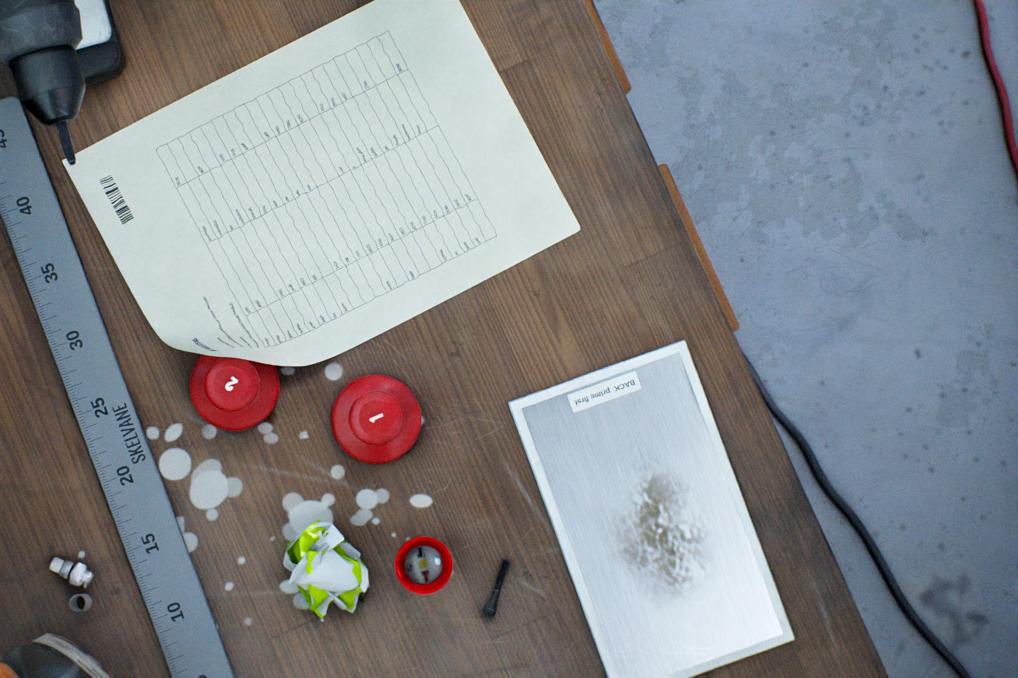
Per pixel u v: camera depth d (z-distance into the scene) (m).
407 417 1.707
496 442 1.722
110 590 1.714
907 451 2.670
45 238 1.726
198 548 1.717
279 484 1.720
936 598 2.659
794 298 2.682
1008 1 2.706
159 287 1.728
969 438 2.672
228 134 1.736
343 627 1.713
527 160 1.736
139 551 1.710
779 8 2.705
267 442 1.722
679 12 2.705
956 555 2.662
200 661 1.705
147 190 1.734
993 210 2.689
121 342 1.727
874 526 2.665
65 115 1.518
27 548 1.716
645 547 1.713
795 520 1.719
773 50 2.702
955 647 2.655
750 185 2.691
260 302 1.728
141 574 1.709
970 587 2.660
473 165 1.735
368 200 1.734
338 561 1.686
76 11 1.526
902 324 2.680
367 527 1.718
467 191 1.734
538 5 1.744
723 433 1.723
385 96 1.738
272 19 1.743
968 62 2.701
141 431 1.717
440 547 1.598
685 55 2.701
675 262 1.731
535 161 1.736
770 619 1.710
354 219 1.733
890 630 2.657
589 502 1.715
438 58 1.740
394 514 1.719
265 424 1.723
